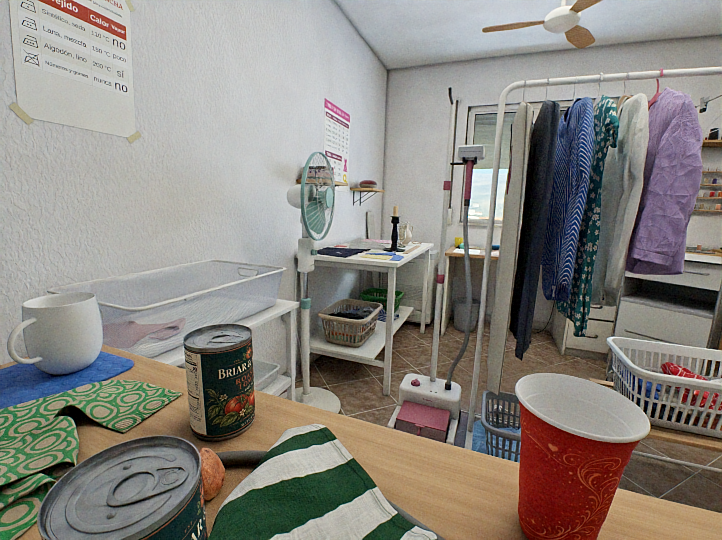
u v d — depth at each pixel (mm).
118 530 134
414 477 288
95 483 156
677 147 918
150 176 1104
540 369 2278
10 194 772
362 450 320
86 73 894
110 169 983
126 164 1026
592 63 2607
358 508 225
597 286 1183
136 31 1008
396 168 3343
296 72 1826
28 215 809
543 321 3045
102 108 943
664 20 2163
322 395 1845
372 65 2857
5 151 755
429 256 2786
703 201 2475
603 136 1052
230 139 1424
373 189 2590
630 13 2115
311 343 2093
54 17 811
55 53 823
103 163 963
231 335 344
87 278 952
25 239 808
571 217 1070
